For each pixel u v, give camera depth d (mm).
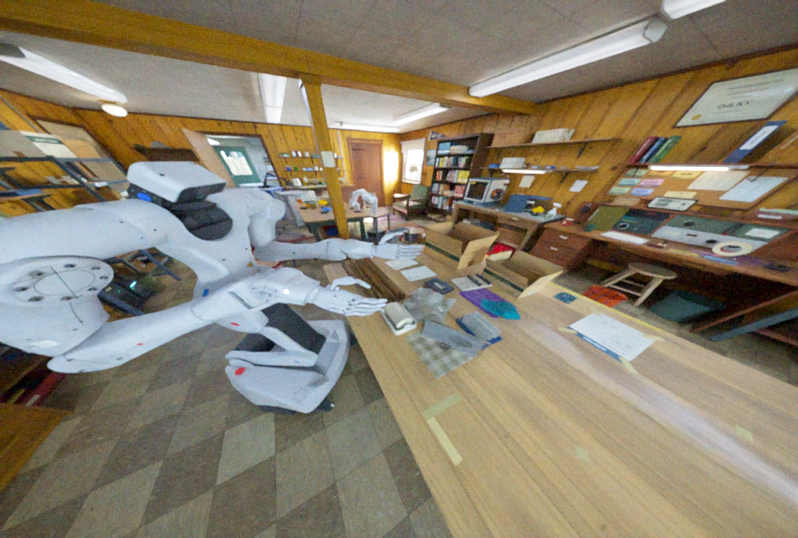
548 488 304
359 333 580
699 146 1504
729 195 1466
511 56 1289
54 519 702
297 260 2577
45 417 912
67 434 921
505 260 861
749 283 1498
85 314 301
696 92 1439
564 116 2097
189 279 2147
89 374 1182
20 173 1779
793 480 313
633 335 577
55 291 241
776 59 1192
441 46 1183
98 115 2672
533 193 2630
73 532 678
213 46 1073
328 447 884
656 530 270
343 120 3246
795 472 321
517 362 497
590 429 372
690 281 1735
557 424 379
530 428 373
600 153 1966
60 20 860
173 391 1097
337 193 1951
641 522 276
